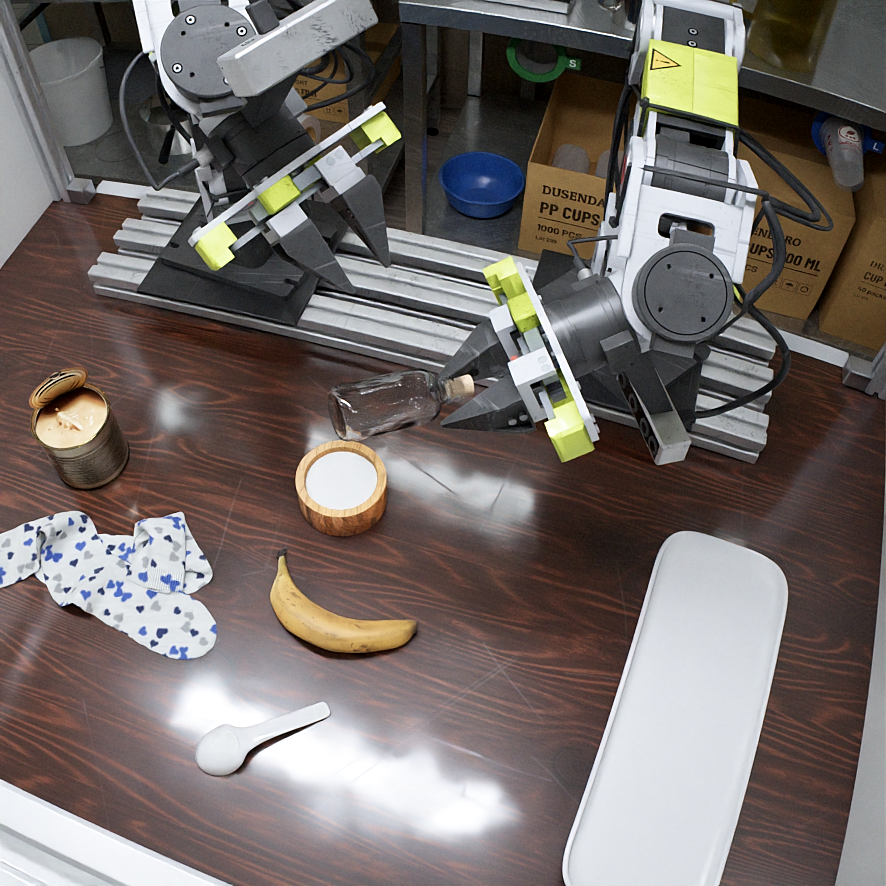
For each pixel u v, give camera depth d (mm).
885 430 844
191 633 836
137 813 761
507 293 601
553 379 537
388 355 954
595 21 1354
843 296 1615
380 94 2144
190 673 819
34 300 1085
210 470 924
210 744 761
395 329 942
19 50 961
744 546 805
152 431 959
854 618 753
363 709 782
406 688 786
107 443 887
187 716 799
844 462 833
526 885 689
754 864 665
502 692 772
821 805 677
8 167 1066
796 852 663
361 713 780
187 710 802
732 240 470
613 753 724
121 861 197
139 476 932
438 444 904
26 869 205
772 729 718
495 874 698
